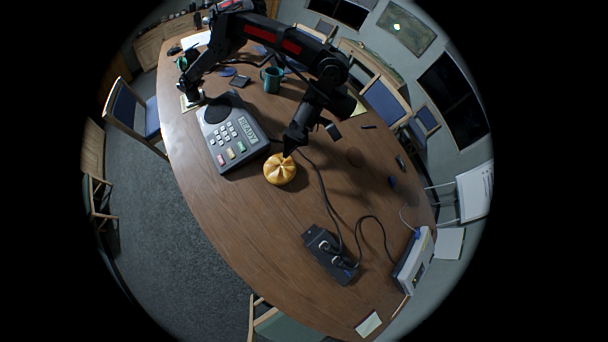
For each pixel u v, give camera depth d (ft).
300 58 0.649
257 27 0.513
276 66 1.621
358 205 1.462
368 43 4.709
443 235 3.429
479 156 1.949
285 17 6.869
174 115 1.332
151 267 1.929
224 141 1.249
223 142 1.238
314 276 1.080
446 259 2.293
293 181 1.392
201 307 1.949
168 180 3.064
